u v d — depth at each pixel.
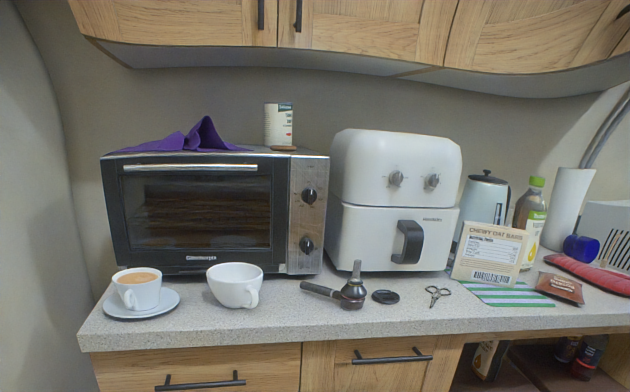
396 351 0.774
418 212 0.797
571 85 0.955
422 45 0.718
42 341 0.866
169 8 0.631
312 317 0.702
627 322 0.812
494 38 0.733
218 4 0.637
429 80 0.976
